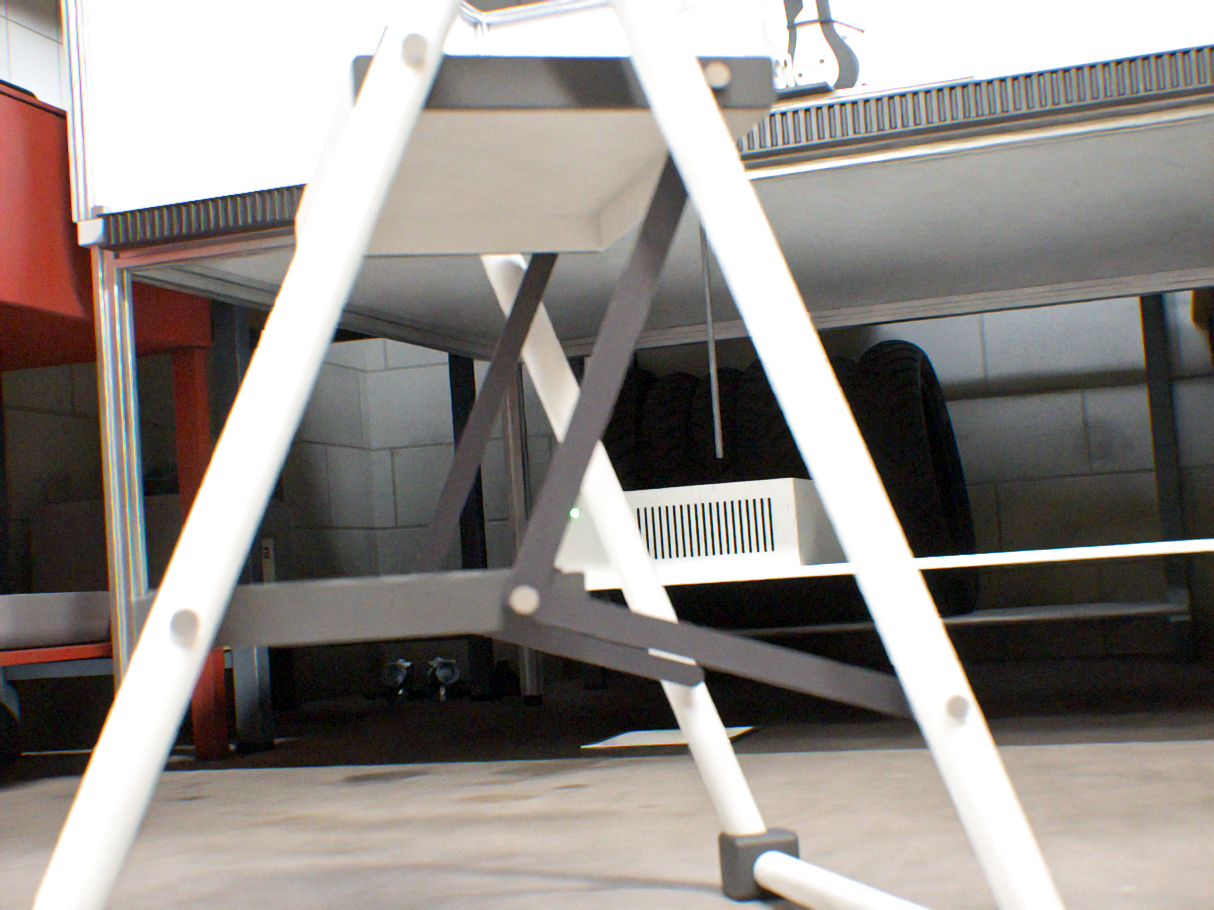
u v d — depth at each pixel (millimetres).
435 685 3689
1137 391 3902
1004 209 2404
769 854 1183
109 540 2239
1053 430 3950
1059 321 3955
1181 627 3430
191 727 3380
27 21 3183
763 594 3604
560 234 1169
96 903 697
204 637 718
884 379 3510
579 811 1729
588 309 3038
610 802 1786
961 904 1132
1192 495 3860
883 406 3467
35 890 1443
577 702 3390
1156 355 3463
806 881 1097
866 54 2553
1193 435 3865
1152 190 2341
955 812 1555
